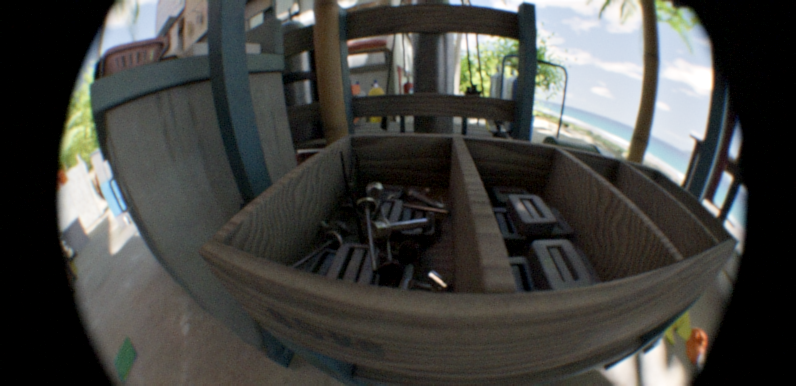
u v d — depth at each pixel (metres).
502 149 0.355
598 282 0.152
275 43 0.443
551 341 0.082
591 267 0.173
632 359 0.226
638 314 0.066
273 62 0.463
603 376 0.247
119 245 0.609
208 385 0.255
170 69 0.163
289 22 0.625
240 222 0.149
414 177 0.419
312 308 0.092
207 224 0.335
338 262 0.206
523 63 0.511
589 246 0.212
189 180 0.282
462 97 0.670
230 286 0.123
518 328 0.073
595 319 0.067
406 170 0.414
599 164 0.313
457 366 0.116
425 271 0.236
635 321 0.072
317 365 0.248
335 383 0.397
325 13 0.435
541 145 0.333
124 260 0.512
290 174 0.237
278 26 0.426
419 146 0.383
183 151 0.257
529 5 0.383
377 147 0.398
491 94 1.597
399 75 2.297
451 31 0.549
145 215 0.169
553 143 0.753
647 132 0.373
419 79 0.707
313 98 0.898
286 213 0.219
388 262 0.198
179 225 0.255
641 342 0.175
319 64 0.527
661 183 0.242
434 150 0.382
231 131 0.301
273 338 0.401
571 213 0.271
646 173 0.275
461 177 0.222
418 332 0.084
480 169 0.384
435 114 0.721
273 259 0.194
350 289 0.097
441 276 0.228
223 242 0.128
